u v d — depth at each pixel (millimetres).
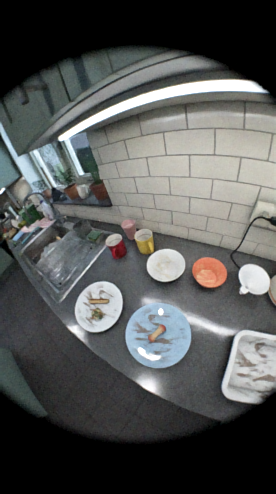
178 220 562
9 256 2160
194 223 527
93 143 462
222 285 423
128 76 75
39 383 818
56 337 1202
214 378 237
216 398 196
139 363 317
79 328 429
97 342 383
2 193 2089
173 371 282
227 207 397
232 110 192
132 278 540
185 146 328
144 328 387
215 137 269
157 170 437
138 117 319
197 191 419
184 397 222
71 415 600
